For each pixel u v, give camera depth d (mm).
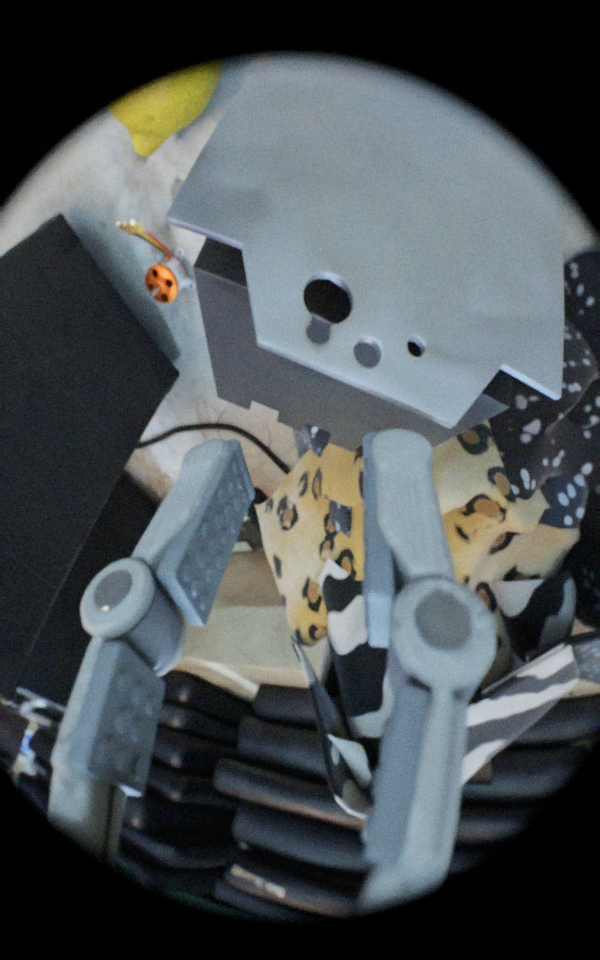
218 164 70
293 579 253
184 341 312
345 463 201
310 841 376
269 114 74
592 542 176
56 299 220
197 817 537
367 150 76
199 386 347
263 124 73
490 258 77
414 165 78
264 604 498
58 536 203
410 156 78
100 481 235
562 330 77
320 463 238
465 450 176
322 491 228
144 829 455
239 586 543
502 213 80
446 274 74
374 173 75
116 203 231
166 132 161
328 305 84
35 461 196
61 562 202
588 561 179
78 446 224
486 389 87
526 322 75
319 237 70
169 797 483
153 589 53
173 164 208
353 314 69
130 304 293
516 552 193
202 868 473
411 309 71
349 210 72
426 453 60
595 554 173
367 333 69
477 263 76
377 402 111
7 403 185
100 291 254
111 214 238
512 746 353
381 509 53
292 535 260
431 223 75
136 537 486
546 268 79
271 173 71
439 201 77
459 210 77
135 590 51
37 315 207
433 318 71
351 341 68
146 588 52
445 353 71
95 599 50
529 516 162
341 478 201
